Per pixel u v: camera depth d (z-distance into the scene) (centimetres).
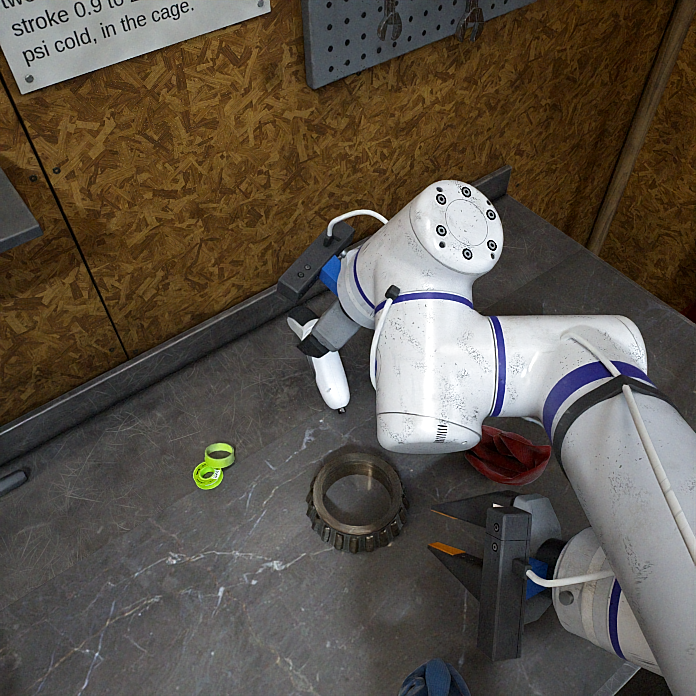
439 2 83.1
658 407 47.9
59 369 85.8
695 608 33.6
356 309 72.8
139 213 78.0
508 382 59.1
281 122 82.3
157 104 70.5
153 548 80.5
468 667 71.5
